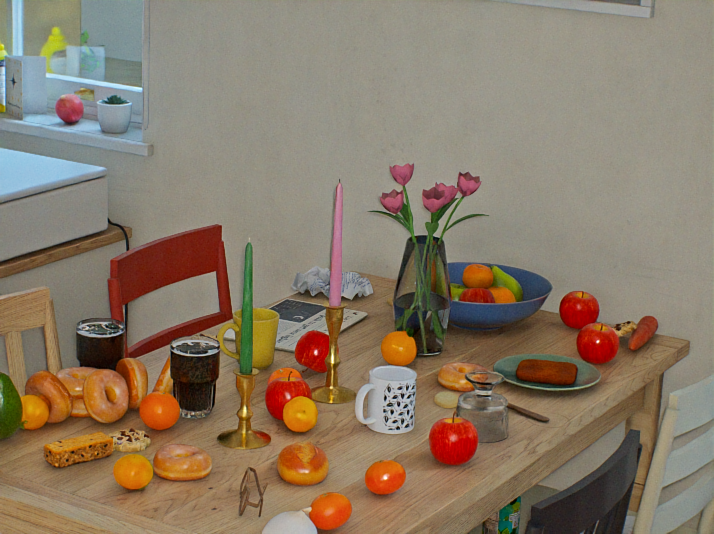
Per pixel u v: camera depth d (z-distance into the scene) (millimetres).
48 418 2899
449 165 3736
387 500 2658
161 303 4243
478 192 3712
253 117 3981
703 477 3117
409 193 3804
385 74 3772
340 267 3028
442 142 3733
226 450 2828
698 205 3455
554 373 3187
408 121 3767
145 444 2817
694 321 3512
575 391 3171
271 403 2947
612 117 3513
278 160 3970
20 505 2600
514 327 3531
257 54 3939
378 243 3874
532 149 3623
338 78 3838
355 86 3819
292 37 3879
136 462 2634
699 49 3386
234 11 3947
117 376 2933
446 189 3320
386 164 3819
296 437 2896
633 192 3523
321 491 2682
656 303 3548
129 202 4229
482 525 3200
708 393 2931
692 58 3397
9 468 2720
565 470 3743
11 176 3983
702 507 3097
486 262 3738
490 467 2803
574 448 3193
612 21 3469
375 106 3803
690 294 3504
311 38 3853
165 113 4113
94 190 4081
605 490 2541
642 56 3451
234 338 3367
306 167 3933
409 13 3709
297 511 2414
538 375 3182
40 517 2583
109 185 4252
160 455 2714
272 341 3204
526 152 3632
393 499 2663
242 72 3971
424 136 3753
